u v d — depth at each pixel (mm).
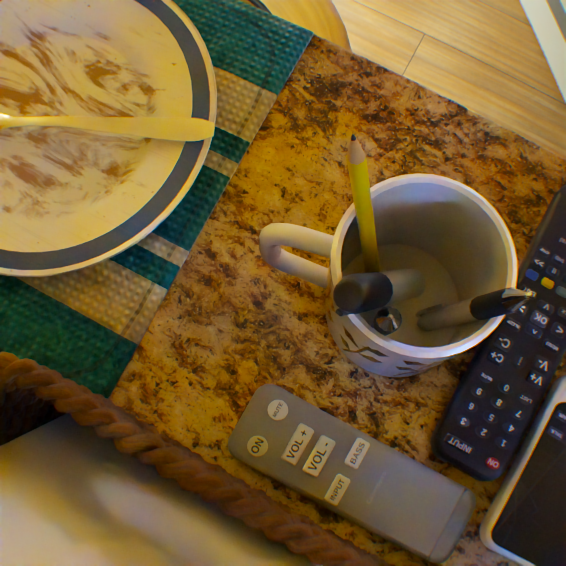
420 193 394
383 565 379
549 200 484
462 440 428
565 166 490
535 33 1535
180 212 479
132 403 454
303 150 492
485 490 441
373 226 382
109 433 312
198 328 465
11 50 503
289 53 505
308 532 307
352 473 430
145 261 471
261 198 484
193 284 471
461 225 409
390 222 432
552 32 1462
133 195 466
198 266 474
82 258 452
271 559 380
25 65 500
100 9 499
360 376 458
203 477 308
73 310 464
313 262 444
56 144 486
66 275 469
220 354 461
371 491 427
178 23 490
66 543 299
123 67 499
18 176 481
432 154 492
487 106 1502
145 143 482
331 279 374
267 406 439
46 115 491
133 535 334
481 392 432
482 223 388
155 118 471
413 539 420
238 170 489
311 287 471
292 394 443
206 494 309
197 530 371
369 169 489
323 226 480
